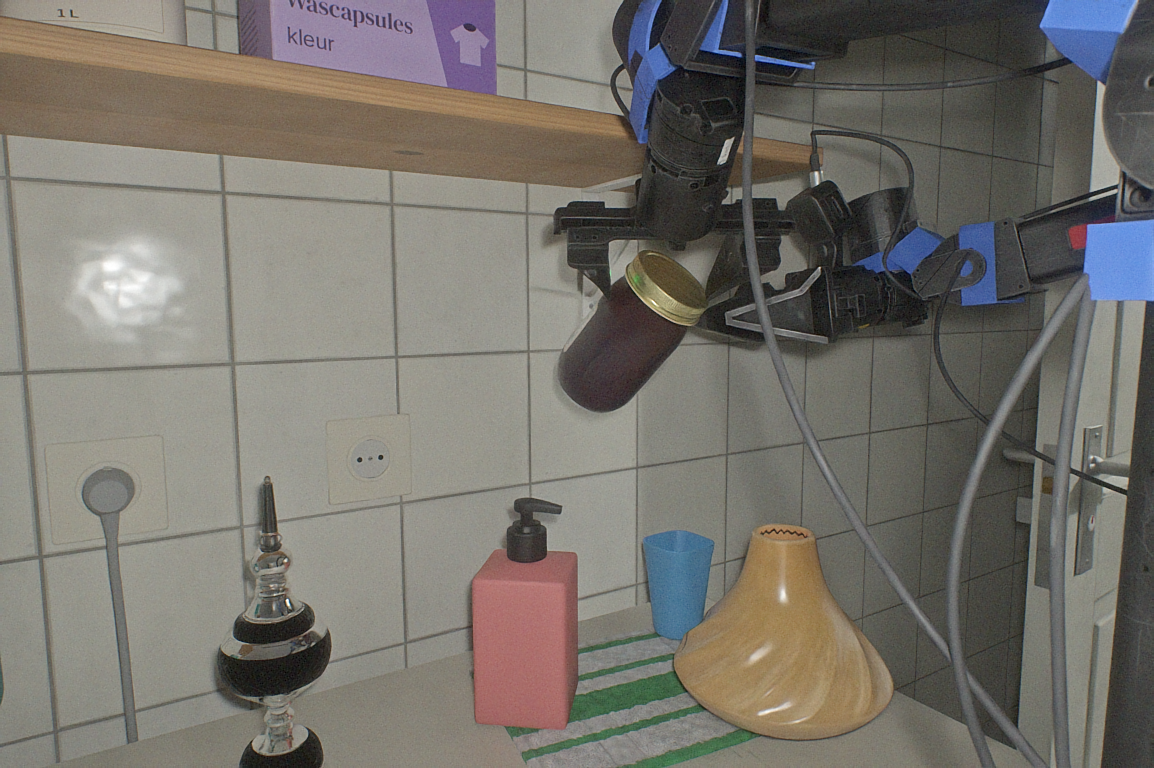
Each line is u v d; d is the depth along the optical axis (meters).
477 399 0.783
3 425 0.572
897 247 0.625
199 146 0.600
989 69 1.221
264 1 0.505
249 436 0.667
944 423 1.244
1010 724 0.233
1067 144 0.852
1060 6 0.208
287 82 0.446
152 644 0.641
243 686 0.504
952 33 1.160
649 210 0.491
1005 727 0.233
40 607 0.596
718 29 0.368
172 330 0.627
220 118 0.511
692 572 0.739
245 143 0.590
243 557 0.674
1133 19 0.191
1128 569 0.214
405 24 0.548
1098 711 1.022
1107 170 0.863
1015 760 0.564
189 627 0.655
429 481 0.763
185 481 0.643
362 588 0.736
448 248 0.751
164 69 0.412
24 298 0.572
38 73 0.411
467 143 0.594
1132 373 0.990
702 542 0.778
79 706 0.616
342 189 0.691
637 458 0.904
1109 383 0.925
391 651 0.758
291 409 0.684
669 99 0.417
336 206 0.689
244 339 0.658
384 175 0.710
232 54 0.429
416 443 0.752
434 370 0.755
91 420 0.602
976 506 1.320
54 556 0.597
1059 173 0.861
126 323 0.609
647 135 0.473
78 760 0.570
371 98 0.473
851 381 1.106
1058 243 0.551
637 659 0.719
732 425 0.984
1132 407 1.001
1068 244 0.547
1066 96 0.850
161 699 0.648
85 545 0.608
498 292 0.785
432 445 0.761
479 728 0.610
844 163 1.054
